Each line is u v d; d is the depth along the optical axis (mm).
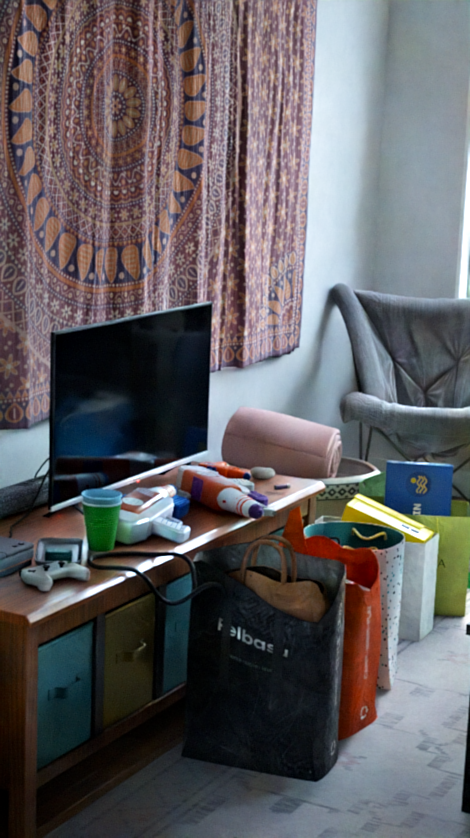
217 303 5395
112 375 4060
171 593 3857
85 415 3971
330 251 6207
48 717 3433
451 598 4995
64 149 4481
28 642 3300
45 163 4405
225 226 5394
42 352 4510
